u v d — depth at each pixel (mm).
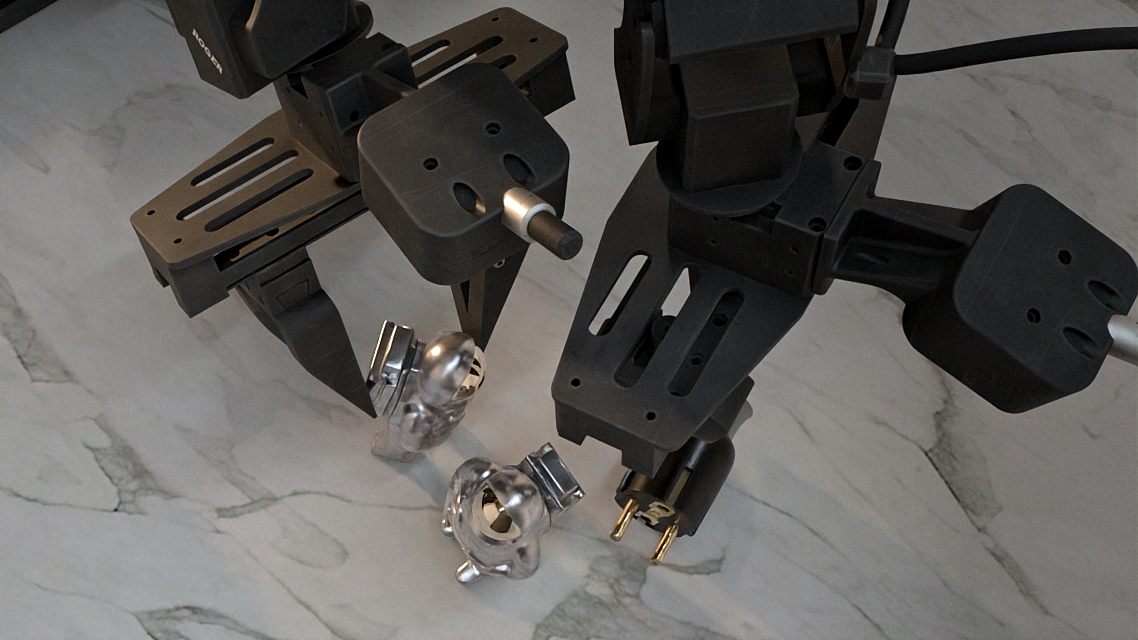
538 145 410
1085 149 667
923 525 642
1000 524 642
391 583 634
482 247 416
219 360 646
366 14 474
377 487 640
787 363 651
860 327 653
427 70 507
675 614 634
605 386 451
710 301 452
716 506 641
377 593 633
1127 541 642
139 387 644
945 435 647
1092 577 640
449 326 650
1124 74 673
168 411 643
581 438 470
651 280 459
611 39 670
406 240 424
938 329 404
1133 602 639
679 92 408
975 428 648
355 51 461
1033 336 396
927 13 675
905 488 644
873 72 375
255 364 646
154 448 640
